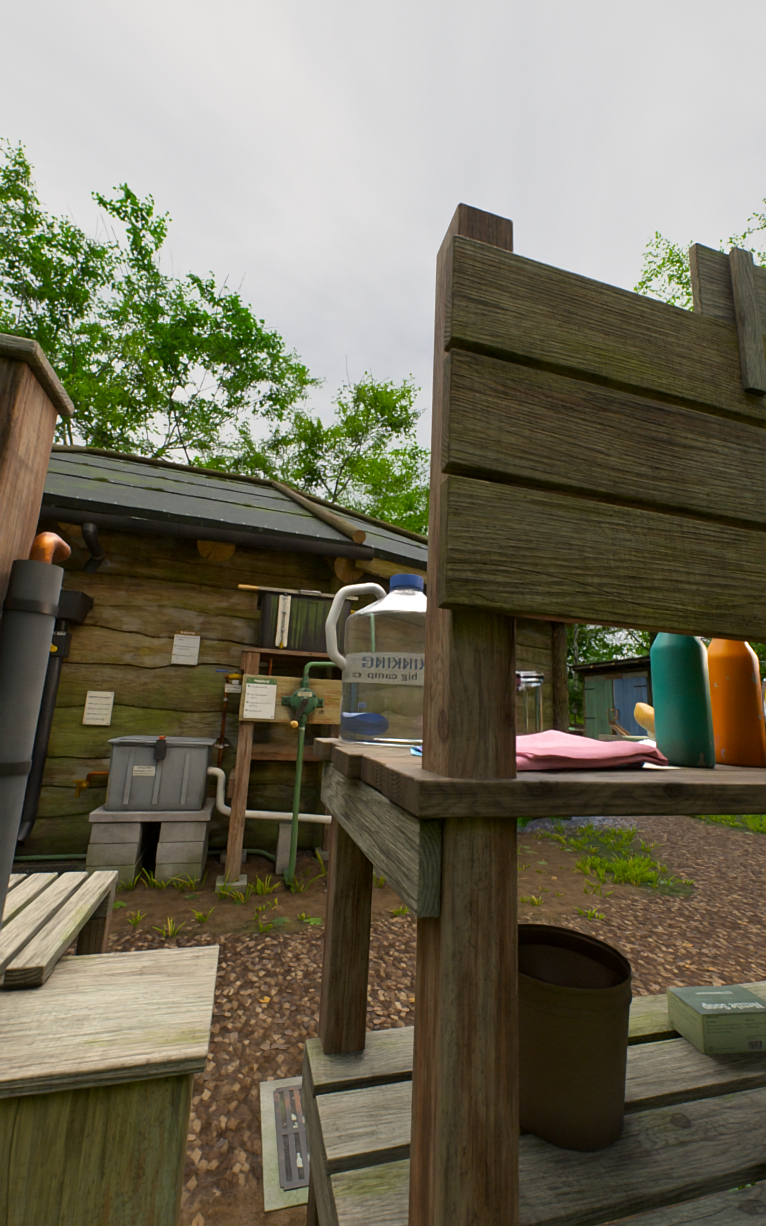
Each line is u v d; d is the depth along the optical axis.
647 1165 0.614
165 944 1.726
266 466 23.839
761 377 0.572
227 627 3.057
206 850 2.605
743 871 2.961
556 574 0.459
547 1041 0.649
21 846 2.446
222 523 2.756
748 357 0.572
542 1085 0.647
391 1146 0.624
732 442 0.554
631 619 0.474
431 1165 0.381
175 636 2.945
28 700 0.509
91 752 2.737
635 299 0.550
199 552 3.087
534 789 0.429
